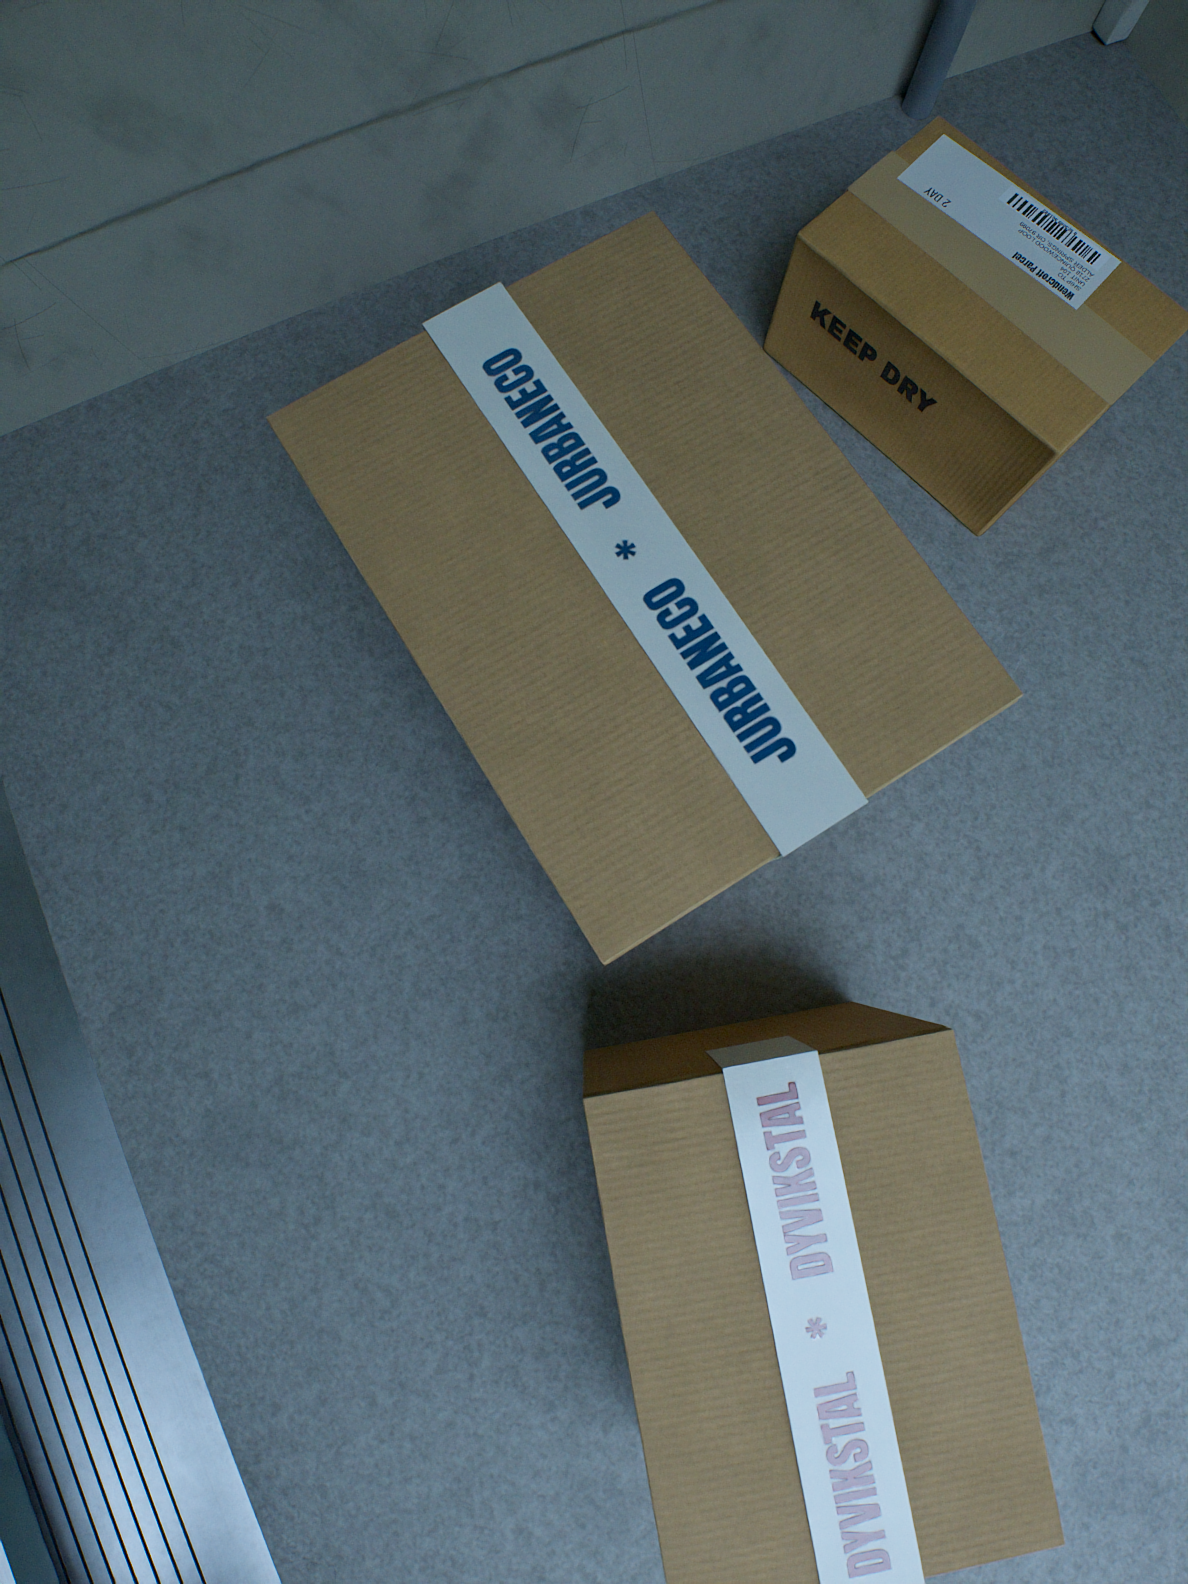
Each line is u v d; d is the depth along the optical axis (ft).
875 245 1.506
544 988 1.596
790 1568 1.029
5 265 1.490
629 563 1.131
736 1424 1.062
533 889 1.630
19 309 1.578
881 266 1.498
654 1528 1.424
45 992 1.595
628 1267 1.099
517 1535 1.424
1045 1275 1.492
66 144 1.337
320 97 1.440
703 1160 1.122
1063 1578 1.399
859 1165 1.119
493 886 1.631
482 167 1.717
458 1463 1.447
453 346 1.194
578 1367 1.475
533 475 1.155
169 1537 1.412
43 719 1.701
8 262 1.487
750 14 1.632
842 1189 1.108
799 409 1.176
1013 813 1.646
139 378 1.842
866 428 1.769
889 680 1.104
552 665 1.112
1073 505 1.764
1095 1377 1.459
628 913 1.053
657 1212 1.111
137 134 1.370
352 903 1.628
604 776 1.084
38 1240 1.504
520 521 1.149
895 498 1.770
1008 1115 1.544
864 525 1.144
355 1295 1.500
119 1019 1.592
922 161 1.538
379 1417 1.462
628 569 1.129
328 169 1.586
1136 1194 1.515
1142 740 1.670
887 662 1.108
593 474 1.154
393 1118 1.555
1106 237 1.886
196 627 1.733
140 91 1.312
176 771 1.679
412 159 1.638
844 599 1.124
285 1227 1.522
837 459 1.162
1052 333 1.469
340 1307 1.496
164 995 1.600
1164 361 1.826
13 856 1.647
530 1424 1.458
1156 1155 1.527
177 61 1.295
